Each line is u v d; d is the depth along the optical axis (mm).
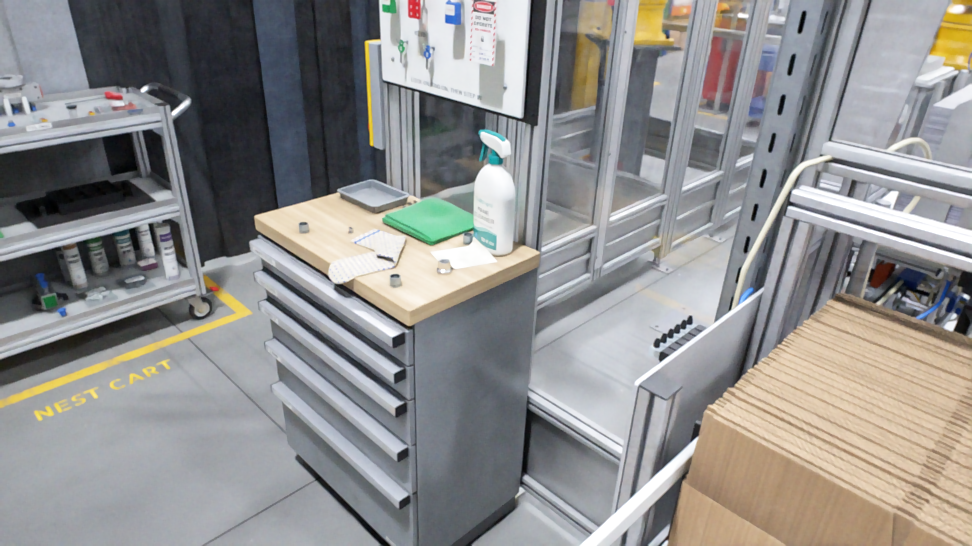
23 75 2408
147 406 2315
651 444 828
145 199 2523
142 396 2362
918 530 631
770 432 741
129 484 1998
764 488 743
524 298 1577
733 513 787
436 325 1381
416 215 1663
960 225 1392
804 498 710
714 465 783
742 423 750
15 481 1994
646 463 845
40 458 2081
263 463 2092
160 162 2841
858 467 696
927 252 846
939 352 892
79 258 2588
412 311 1306
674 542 872
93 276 2717
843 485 674
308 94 3261
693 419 1017
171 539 1827
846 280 3330
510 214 1477
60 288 2623
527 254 1534
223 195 3100
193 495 1968
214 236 3183
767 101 1029
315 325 1627
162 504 1934
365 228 1635
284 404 1957
